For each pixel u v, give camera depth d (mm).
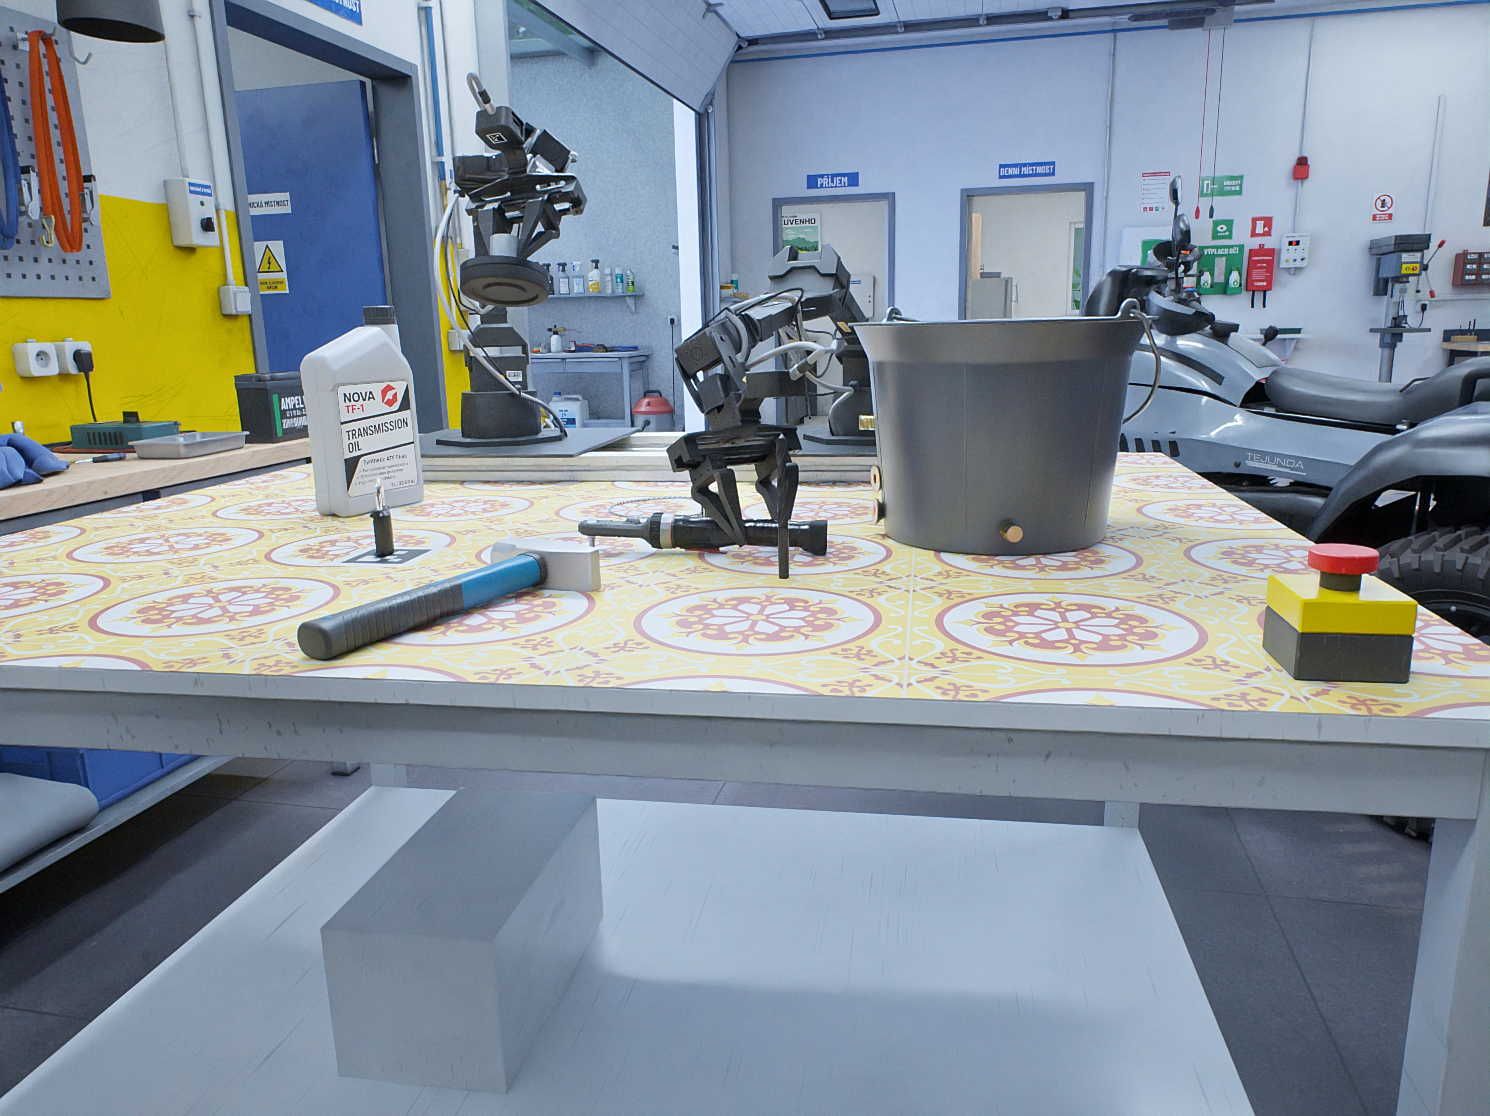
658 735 696
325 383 1283
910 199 8198
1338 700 630
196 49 2846
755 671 707
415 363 4120
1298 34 7371
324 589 959
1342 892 2051
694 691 675
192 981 1466
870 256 11876
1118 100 7717
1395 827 2302
